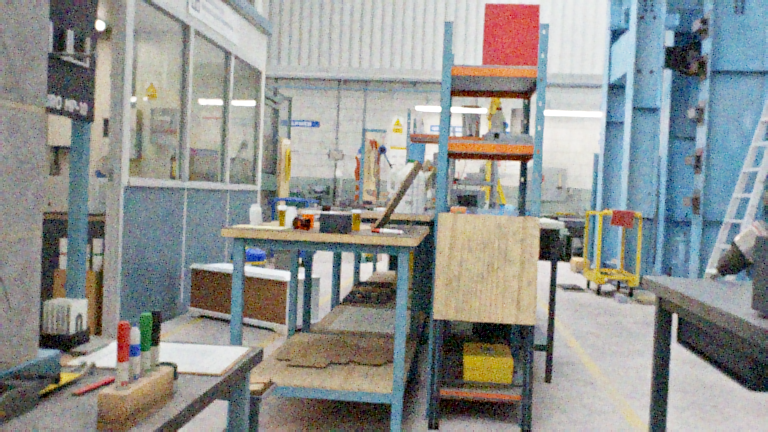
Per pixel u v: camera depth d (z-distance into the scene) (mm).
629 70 8487
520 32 3168
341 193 12460
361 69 12512
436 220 3110
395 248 2763
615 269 9081
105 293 4346
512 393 3101
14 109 1109
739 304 1513
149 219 4754
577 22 17085
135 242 4563
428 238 4726
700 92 8477
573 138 12202
